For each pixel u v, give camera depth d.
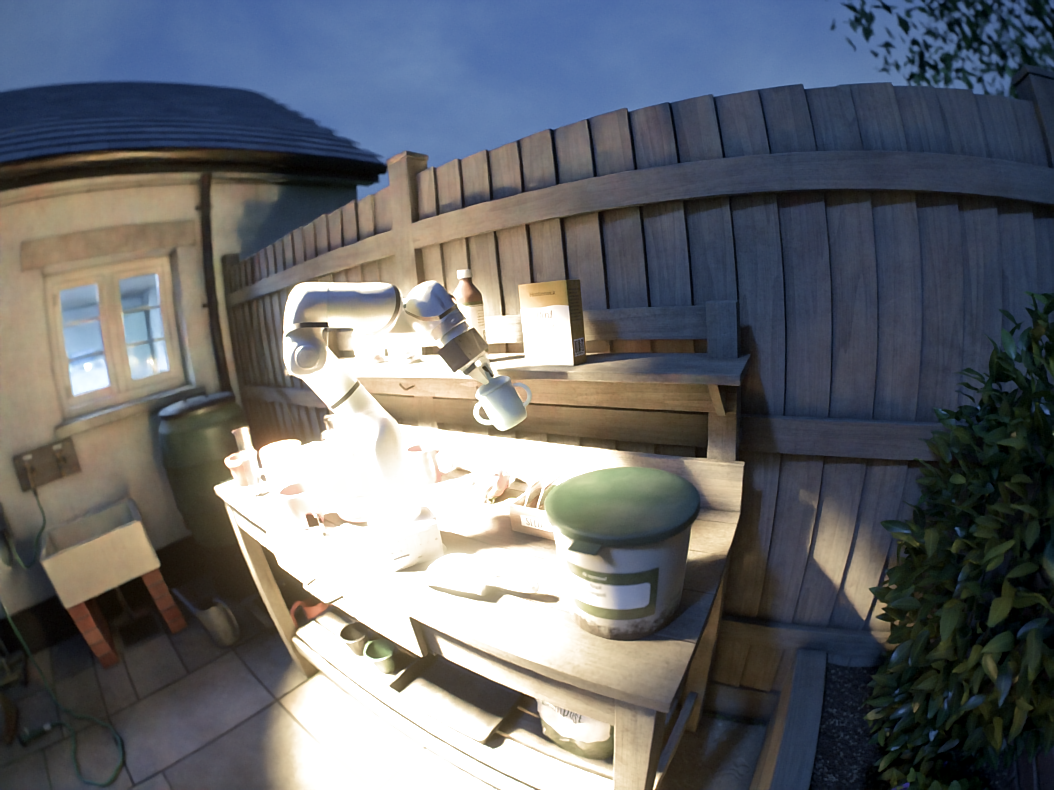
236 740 0.957
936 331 0.635
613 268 0.981
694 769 0.902
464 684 1.109
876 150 0.609
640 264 0.937
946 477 0.560
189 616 1.596
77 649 1.090
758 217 0.781
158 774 0.679
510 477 1.062
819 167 0.665
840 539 0.826
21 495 1.064
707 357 0.819
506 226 1.063
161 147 1.524
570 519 0.535
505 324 1.098
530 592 0.635
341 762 0.969
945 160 0.513
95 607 1.245
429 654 1.201
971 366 0.602
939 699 0.362
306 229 1.578
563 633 0.565
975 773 0.330
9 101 1.035
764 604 0.965
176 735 0.883
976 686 0.263
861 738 0.595
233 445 1.742
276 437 2.161
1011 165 0.423
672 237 0.886
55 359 1.377
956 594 0.367
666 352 0.964
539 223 1.046
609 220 0.954
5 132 0.816
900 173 0.578
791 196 0.735
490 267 1.148
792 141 0.696
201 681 1.195
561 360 0.874
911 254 0.626
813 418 0.803
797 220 0.742
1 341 0.974
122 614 1.469
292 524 0.932
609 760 0.812
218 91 3.163
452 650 0.647
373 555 0.800
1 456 0.975
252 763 0.880
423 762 1.007
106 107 1.637
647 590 0.507
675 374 0.707
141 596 1.610
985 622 0.553
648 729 0.462
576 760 0.824
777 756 0.604
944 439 0.520
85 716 0.739
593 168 0.932
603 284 0.994
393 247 1.288
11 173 0.760
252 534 1.095
